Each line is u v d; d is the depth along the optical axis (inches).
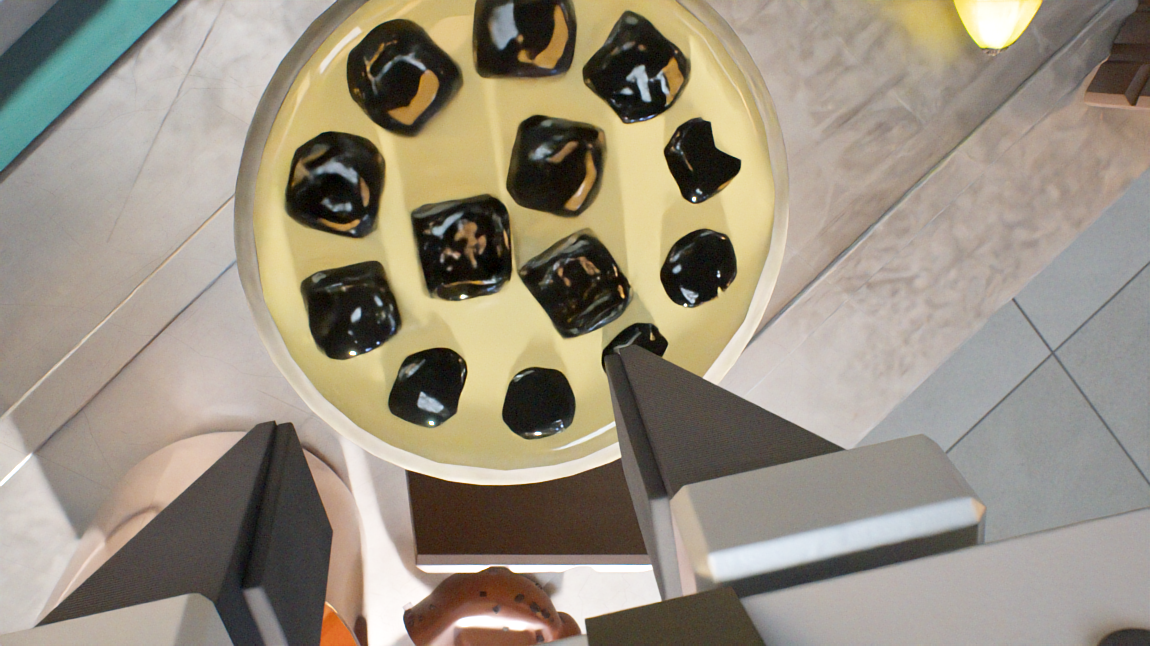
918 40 12.62
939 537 3.18
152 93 10.78
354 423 6.14
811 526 3.19
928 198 13.11
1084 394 56.17
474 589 12.43
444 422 6.35
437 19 5.54
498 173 5.92
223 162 11.13
